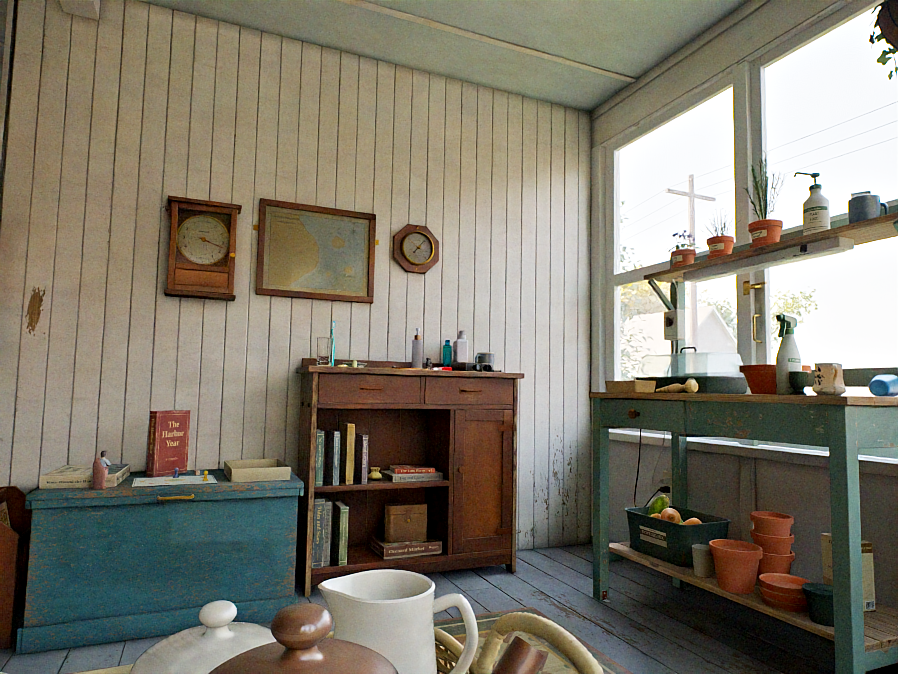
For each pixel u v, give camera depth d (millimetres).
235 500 1972
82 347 2256
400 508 2485
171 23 2456
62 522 1777
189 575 1903
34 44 2256
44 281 2221
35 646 1721
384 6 2416
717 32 2475
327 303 2639
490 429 2589
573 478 3092
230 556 1955
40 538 1753
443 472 2549
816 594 1532
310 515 2254
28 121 2233
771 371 1847
